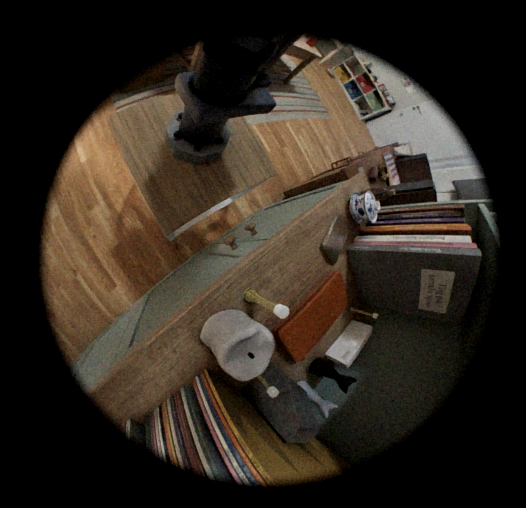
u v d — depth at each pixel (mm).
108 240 536
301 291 295
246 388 233
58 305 362
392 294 333
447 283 201
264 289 251
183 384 180
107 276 539
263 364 169
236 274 224
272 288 259
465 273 161
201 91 156
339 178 548
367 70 1162
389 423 184
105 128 415
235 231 698
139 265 634
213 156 342
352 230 388
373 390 276
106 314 529
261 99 226
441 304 227
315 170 1249
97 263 507
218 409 132
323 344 354
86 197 441
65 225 386
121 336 272
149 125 256
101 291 519
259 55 106
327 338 360
